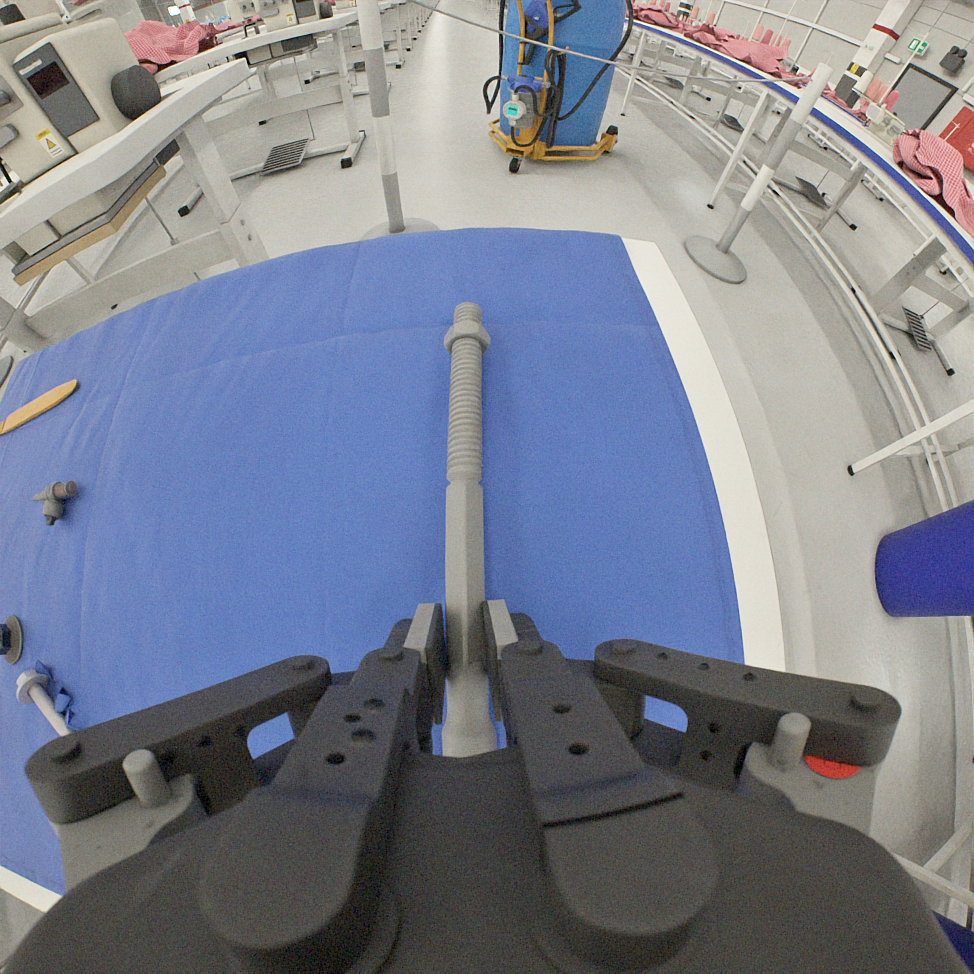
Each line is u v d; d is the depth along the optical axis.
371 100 0.609
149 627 0.110
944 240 0.434
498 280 0.174
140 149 0.228
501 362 0.158
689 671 0.056
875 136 1.035
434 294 0.169
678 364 0.166
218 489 0.132
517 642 0.079
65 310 0.592
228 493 0.132
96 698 0.093
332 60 1.551
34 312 0.818
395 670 0.066
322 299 0.166
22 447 0.127
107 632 0.105
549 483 0.142
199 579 0.120
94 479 0.127
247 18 0.595
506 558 0.133
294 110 1.145
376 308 0.165
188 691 0.105
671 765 0.053
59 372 0.147
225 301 0.165
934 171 0.453
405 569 0.129
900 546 0.775
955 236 0.395
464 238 0.182
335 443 0.142
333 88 1.094
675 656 0.063
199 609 0.116
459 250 0.179
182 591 0.117
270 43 0.702
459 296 0.169
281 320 0.161
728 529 0.142
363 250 0.178
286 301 0.165
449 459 0.127
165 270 0.656
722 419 0.158
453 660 0.105
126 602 0.112
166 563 0.120
